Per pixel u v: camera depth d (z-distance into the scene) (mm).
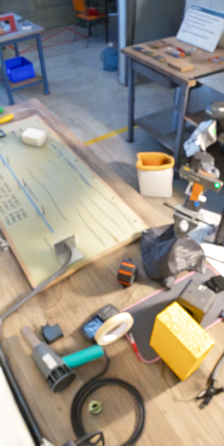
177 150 2610
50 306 1015
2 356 889
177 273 1055
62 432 767
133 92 2833
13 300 1032
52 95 3984
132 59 2554
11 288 1063
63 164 1483
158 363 883
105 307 990
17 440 574
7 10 5405
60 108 3739
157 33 3735
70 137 1669
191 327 754
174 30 3813
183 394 823
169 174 2515
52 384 798
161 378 854
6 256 1154
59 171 1448
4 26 3589
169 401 812
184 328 752
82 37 5591
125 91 3997
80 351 873
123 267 1016
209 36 2488
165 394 825
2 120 1784
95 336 872
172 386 838
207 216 1846
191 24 2607
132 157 3036
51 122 1781
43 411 802
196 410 793
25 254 1135
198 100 3116
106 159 3025
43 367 823
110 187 1392
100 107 3723
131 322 913
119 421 783
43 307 1013
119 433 763
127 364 884
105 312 977
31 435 753
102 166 1494
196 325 757
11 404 726
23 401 806
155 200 2631
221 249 1669
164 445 740
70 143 1631
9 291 1055
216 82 2098
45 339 922
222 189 2702
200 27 2544
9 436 532
